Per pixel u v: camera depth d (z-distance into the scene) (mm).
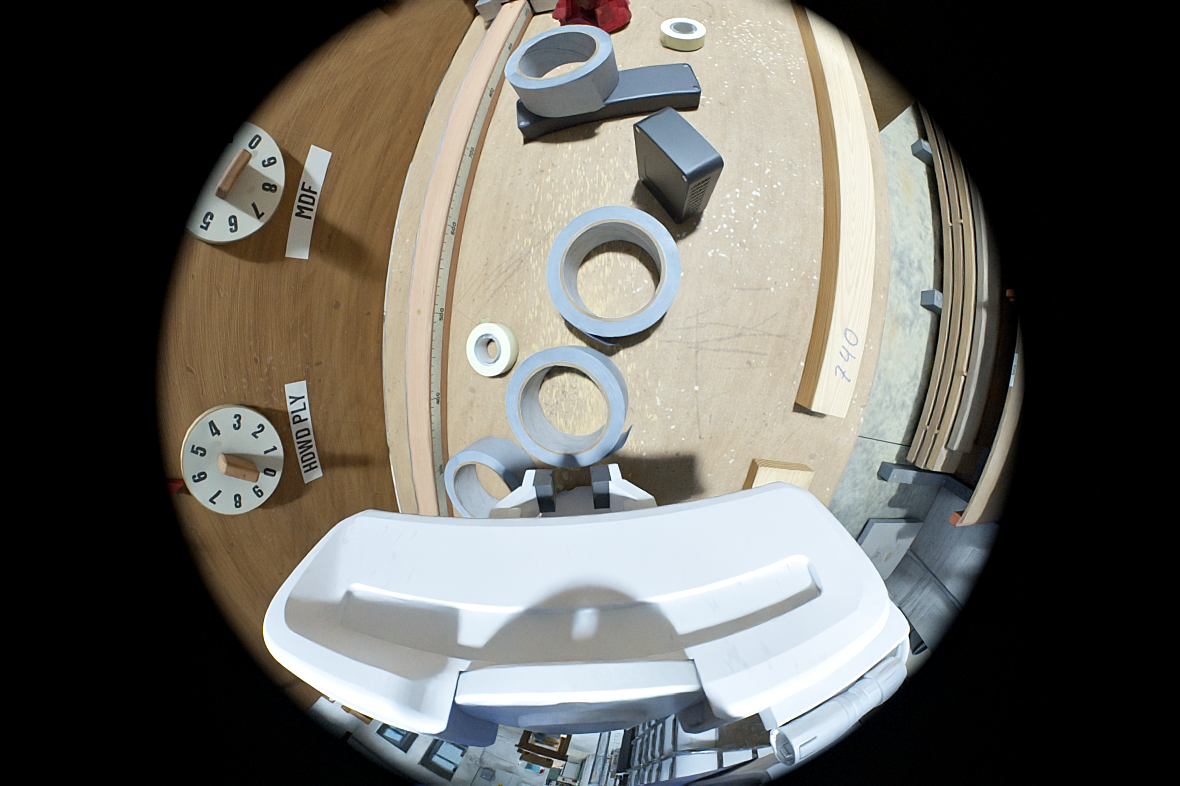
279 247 146
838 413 189
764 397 234
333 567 54
